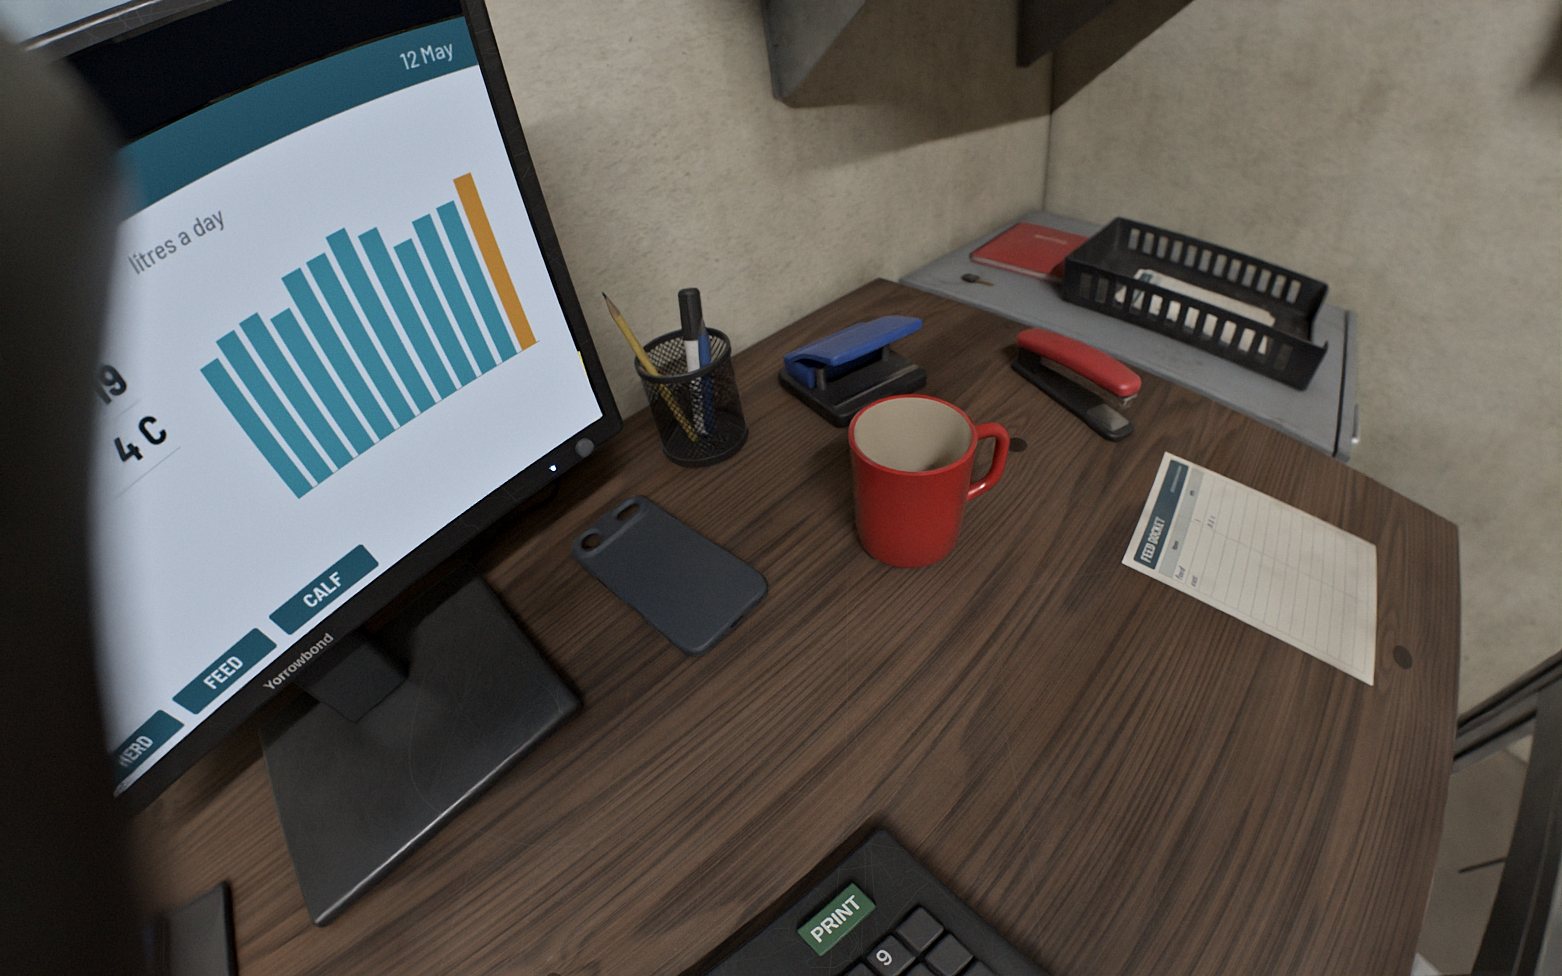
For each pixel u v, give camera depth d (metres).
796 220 0.599
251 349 0.184
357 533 0.258
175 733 0.198
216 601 0.205
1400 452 0.664
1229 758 0.251
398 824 0.272
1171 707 0.283
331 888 0.239
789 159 0.549
